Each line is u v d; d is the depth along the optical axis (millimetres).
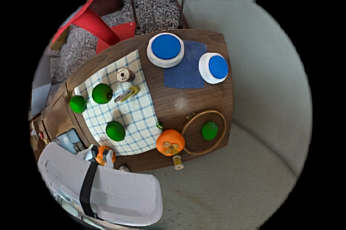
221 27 296
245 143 352
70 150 215
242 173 224
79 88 155
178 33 155
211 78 186
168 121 241
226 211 119
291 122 99
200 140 288
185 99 225
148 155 279
